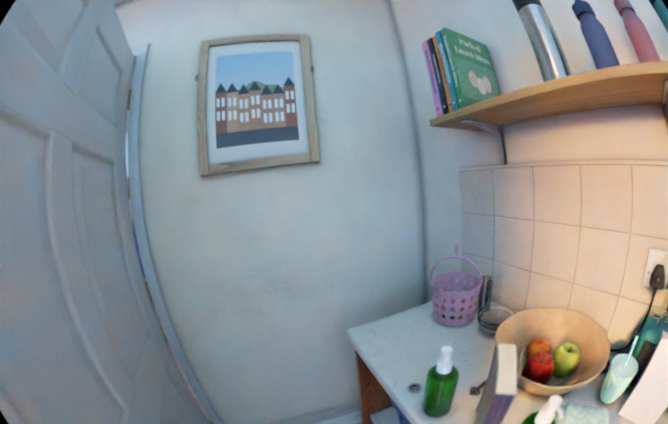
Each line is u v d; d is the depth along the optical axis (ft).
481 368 1.405
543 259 1.662
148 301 2.268
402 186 3.332
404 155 3.303
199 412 2.433
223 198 2.610
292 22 2.606
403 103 3.235
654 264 0.538
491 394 0.747
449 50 1.586
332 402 3.333
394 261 3.400
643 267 0.654
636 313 0.649
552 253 1.564
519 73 1.546
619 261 0.894
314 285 3.053
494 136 2.061
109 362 0.975
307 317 3.061
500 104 1.296
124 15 1.673
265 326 2.889
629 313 0.721
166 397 1.705
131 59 1.832
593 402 0.548
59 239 0.771
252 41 2.427
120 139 1.911
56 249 0.729
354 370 3.388
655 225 0.555
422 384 1.418
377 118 3.125
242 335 2.797
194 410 2.284
